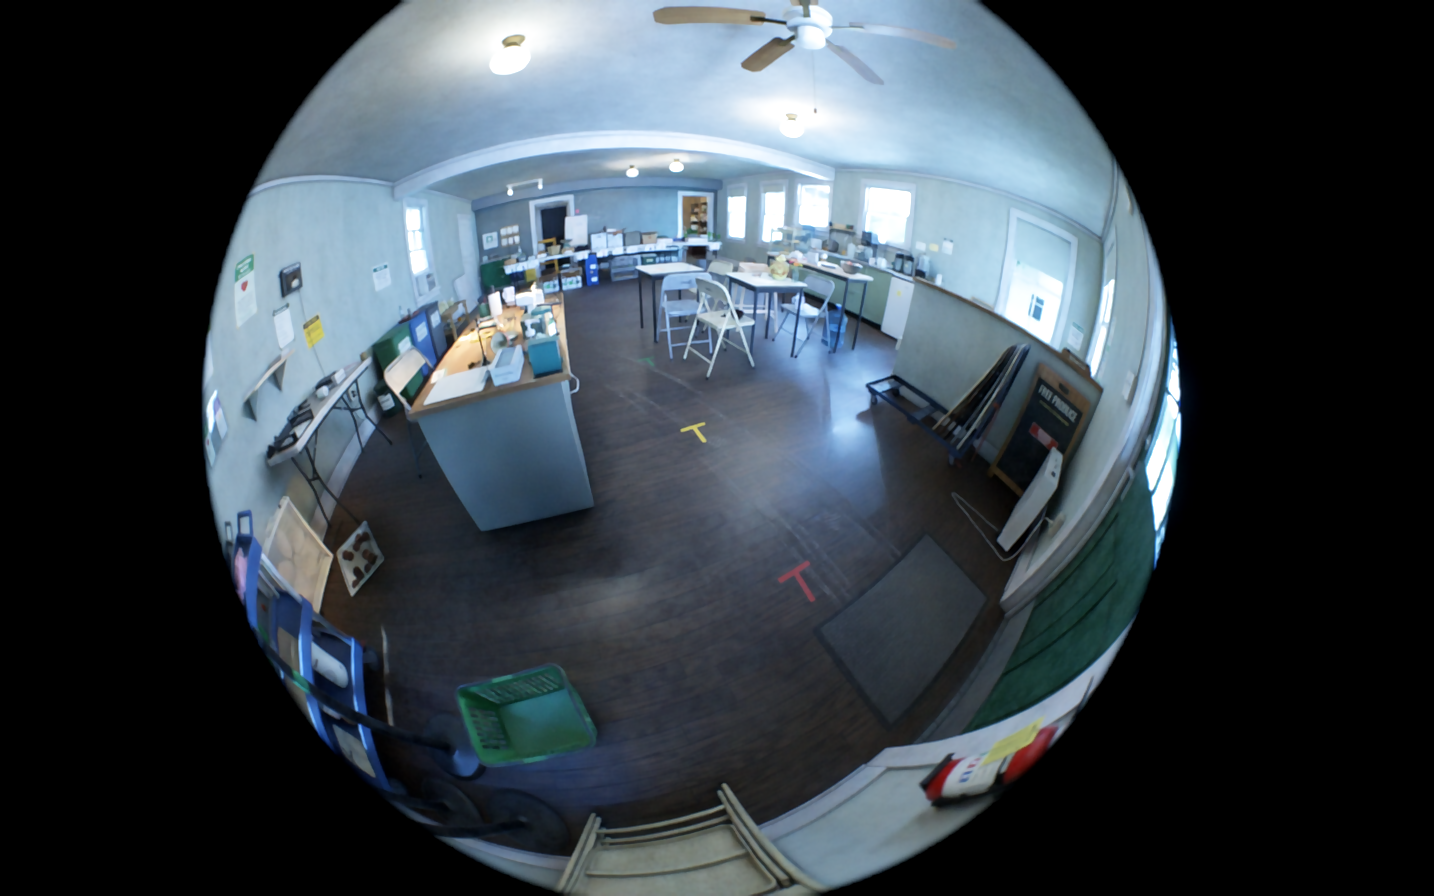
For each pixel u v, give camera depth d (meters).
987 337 1.497
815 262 3.042
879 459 1.748
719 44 0.988
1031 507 0.837
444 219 3.754
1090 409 0.676
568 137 2.633
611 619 1.002
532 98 1.442
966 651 0.652
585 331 3.581
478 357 1.202
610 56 1.074
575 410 2.185
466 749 0.364
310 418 0.748
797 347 3.210
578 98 1.684
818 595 1.072
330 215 0.843
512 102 1.389
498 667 0.737
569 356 2.978
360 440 1.541
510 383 0.990
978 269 2.499
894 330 3.622
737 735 0.623
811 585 1.116
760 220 6.569
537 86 1.262
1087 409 0.691
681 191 7.549
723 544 1.317
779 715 0.673
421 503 1.332
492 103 1.268
